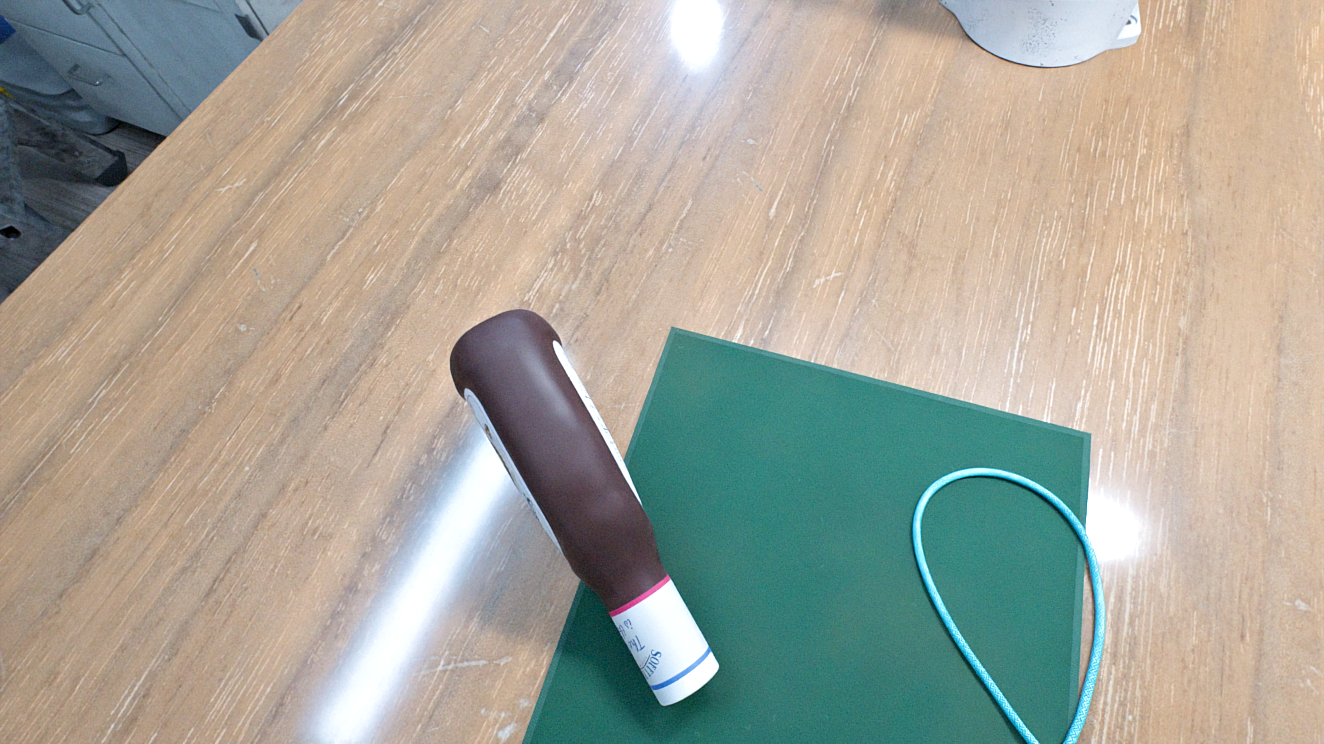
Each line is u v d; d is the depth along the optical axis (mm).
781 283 544
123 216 605
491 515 471
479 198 596
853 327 524
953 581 436
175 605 453
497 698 420
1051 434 477
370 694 424
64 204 1838
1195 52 638
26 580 464
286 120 649
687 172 599
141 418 515
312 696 425
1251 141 588
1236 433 474
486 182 604
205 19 1257
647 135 621
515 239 575
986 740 396
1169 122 601
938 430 481
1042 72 635
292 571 459
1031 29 617
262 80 675
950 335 517
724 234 568
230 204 606
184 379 529
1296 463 463
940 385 499
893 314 527
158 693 429
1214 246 542
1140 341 508
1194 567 436
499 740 409
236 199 608
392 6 717
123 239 593
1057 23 607
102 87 1682
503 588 449
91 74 1645
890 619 428
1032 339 513
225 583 458
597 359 521
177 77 1490
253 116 653
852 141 607
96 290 570
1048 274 537
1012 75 635
